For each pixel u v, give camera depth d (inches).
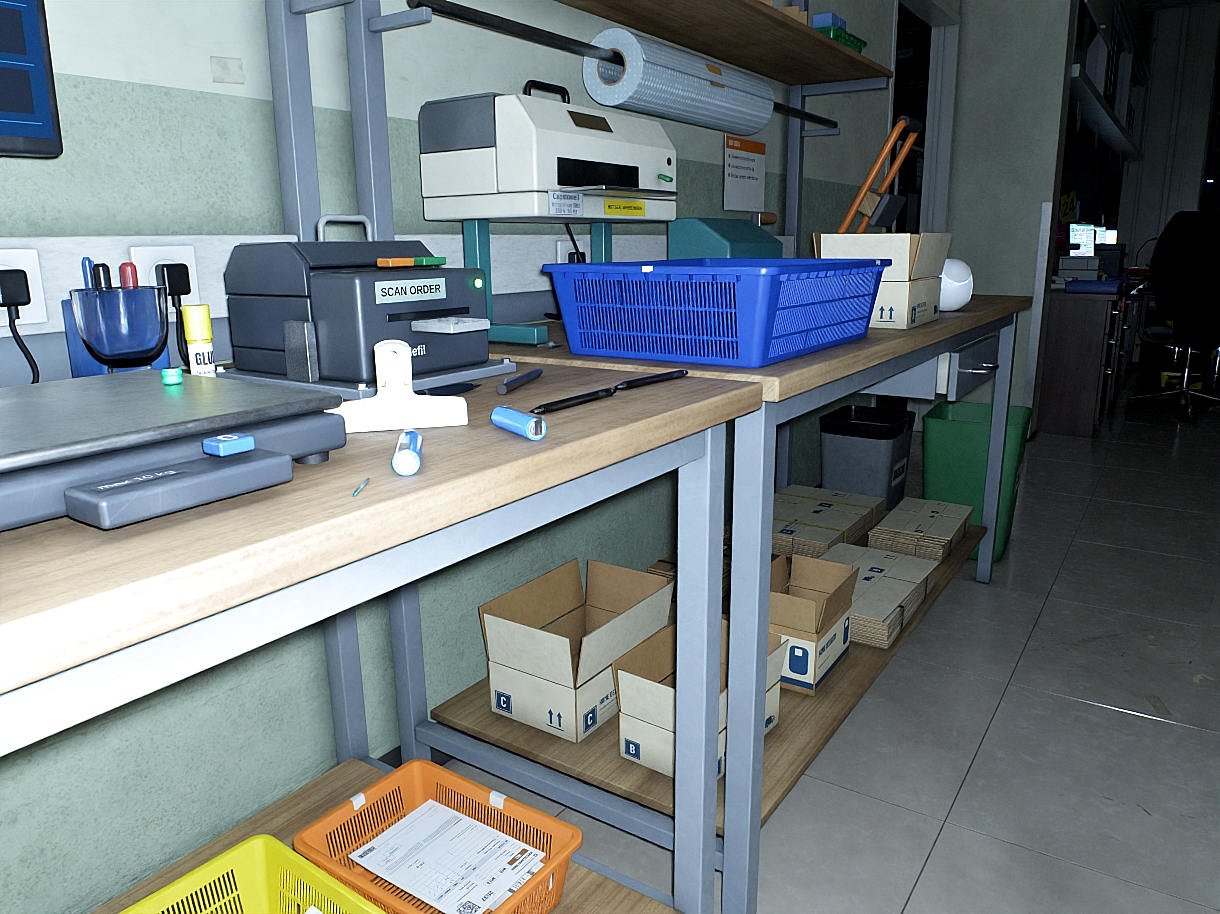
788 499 105.15
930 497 111.21
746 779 46.20
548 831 44.56
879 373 56.24
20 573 16.25
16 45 30.97
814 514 99.24
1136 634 88.85
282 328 37.14
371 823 47.00
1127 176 336.51
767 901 53.35
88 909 45.41
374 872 42.58
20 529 18.84
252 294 39.58
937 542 89.68
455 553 24.84
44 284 38.35
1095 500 135.17
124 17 41.31
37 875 42.97
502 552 70.87
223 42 45.67
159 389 26.20
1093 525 123.28
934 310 66.38
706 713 40.13
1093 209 538.79
